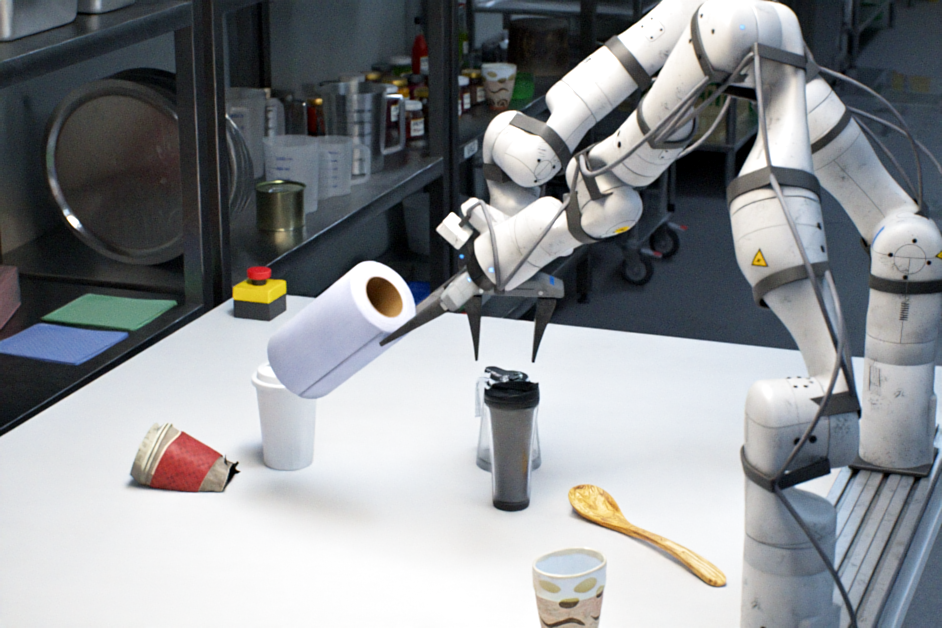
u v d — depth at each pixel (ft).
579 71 8.454
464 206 8.241
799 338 6.829
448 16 15.667
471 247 8.251
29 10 10.387
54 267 12.855
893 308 8.702
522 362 10.751
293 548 8.472
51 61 10.224
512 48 18.952
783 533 6.683
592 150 7.844
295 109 17.492
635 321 19.540
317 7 17.720
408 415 9.987
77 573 8.240
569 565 7.589
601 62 8.431
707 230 22.721
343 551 8.442
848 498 8.626
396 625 7.785
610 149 7.732
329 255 18.506
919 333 8.726
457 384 10.420
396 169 15.376
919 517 8.501
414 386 10.392
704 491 9.053
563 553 7.570
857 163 8.676
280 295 11.525
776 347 18.780
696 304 20.062
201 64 11.764
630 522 8.724
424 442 9.636
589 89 8.411
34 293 12.317
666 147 7.515
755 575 6.788
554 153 8.399
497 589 8.089
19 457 9.461
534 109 17.833
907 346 8.737
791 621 6.771
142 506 8.901
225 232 12.274
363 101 15.032
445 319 11.468
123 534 8.612
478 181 22.222
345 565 8.309
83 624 7.798
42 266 12.877
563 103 8.409
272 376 9.158
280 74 17.136
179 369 10.653
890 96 29.901
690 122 7.498
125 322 11.743
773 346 18.808
